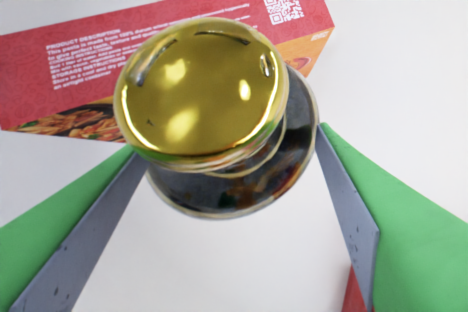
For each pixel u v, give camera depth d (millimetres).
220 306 353
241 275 368
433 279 64
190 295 347
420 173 481
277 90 62
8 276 57
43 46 215
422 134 505
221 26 62
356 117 479
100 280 328
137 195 362
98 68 221
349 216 96
